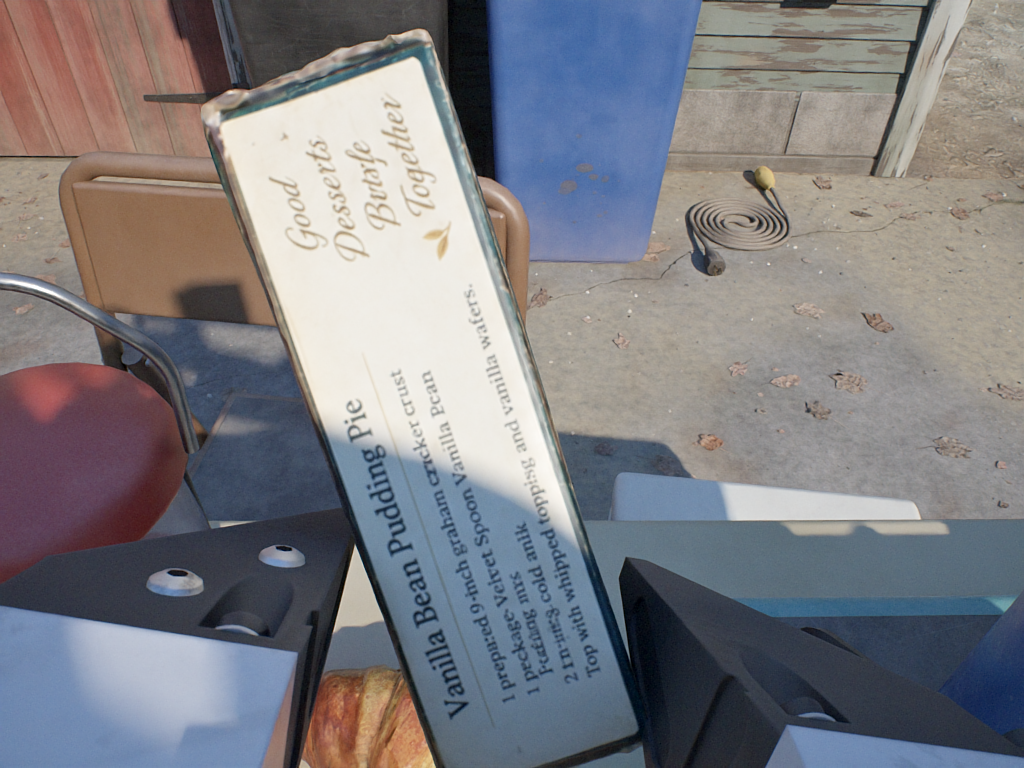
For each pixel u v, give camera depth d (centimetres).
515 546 11.3
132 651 6.8
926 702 9.6
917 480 147.4
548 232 189.0
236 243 69.5
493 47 156.9
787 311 185.2
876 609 37.4
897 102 219.5
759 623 11.6
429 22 152.8
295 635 8.0
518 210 65.5
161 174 67.1
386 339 11.0
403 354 11.1
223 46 210.3
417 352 11.1
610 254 193.5
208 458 89.0
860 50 210.8
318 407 11.0
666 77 159.9
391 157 10.8
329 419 11.1
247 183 10.8
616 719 11.6
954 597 38.1
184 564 9.4
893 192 227.6
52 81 219.7
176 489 29.2
